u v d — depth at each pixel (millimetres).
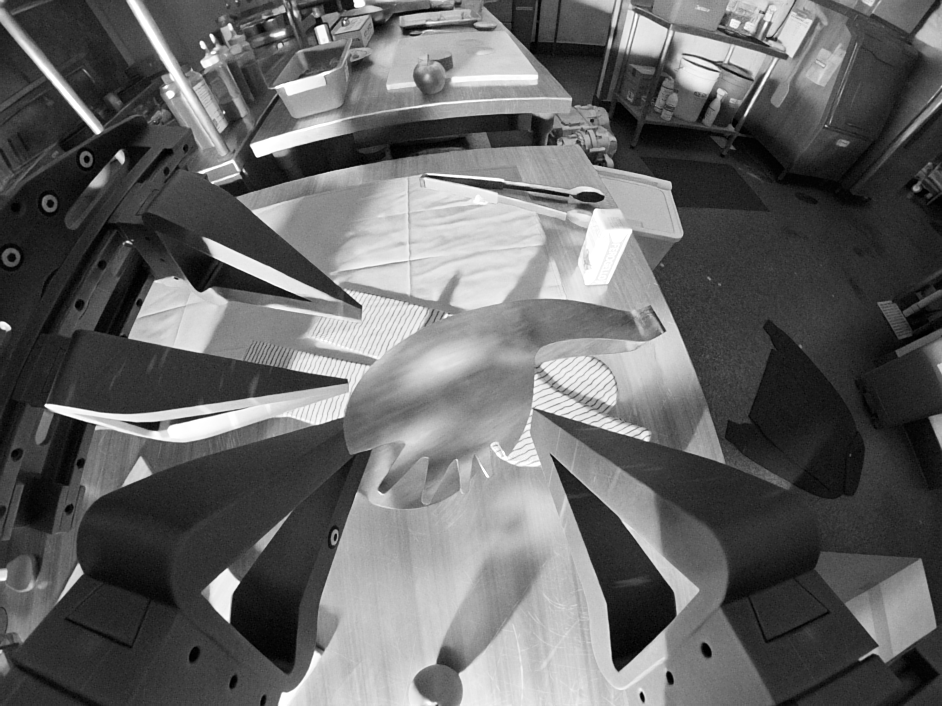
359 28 796
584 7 2486
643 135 2103
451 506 310
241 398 72
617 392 355
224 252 82
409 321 401
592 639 57
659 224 877
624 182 966
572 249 449
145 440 340
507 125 844
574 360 371
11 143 904
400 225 480
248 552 285
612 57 1759
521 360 102
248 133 620
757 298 1415
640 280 423
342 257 457
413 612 264
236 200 84
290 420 353
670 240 862
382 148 1305
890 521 849
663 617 52
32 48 238
